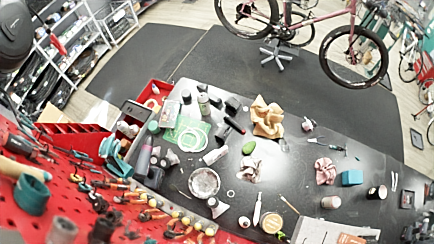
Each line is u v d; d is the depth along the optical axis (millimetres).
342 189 762
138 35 2876
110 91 2249
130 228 275
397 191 694
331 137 907
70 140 501
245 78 2263
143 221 331
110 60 2587
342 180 781
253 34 1623
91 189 310
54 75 1724
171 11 3265
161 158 812
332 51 2595
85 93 2278
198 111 1004
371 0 626
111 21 2780
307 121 885
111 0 2592
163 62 2457
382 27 2058
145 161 654
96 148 658
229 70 2334
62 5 1514
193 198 784
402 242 505
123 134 1057
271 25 1381
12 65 223
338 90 2172
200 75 2304
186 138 925
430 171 1410
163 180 825
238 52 2507
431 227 445
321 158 827
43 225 99
